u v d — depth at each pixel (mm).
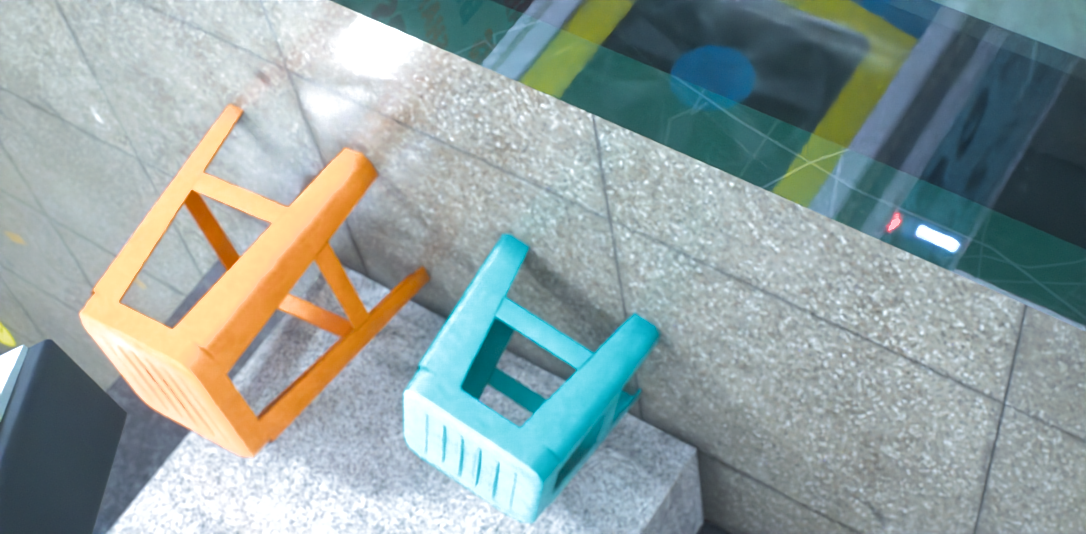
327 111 2559
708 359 2445
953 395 2105
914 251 146
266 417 2638
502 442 2381
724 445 2655
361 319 2737
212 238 2840
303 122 2645
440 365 2425
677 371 2542
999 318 1907
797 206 1979
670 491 2699
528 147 2264
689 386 2558
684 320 2392
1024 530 2274
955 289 1915
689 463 2725
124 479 3166
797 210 1986
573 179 2259
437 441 2511
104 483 91
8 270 4692
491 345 2737
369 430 2829
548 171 2284
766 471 2637
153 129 3079
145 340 2514
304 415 2863
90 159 3446
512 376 2853
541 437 2386
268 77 2590
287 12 2376
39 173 3750
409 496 2746
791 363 2300
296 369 2919
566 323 2648
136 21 2729
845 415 2325
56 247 4169
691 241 2199
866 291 2035
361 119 2509
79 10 2841
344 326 2826
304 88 2543
